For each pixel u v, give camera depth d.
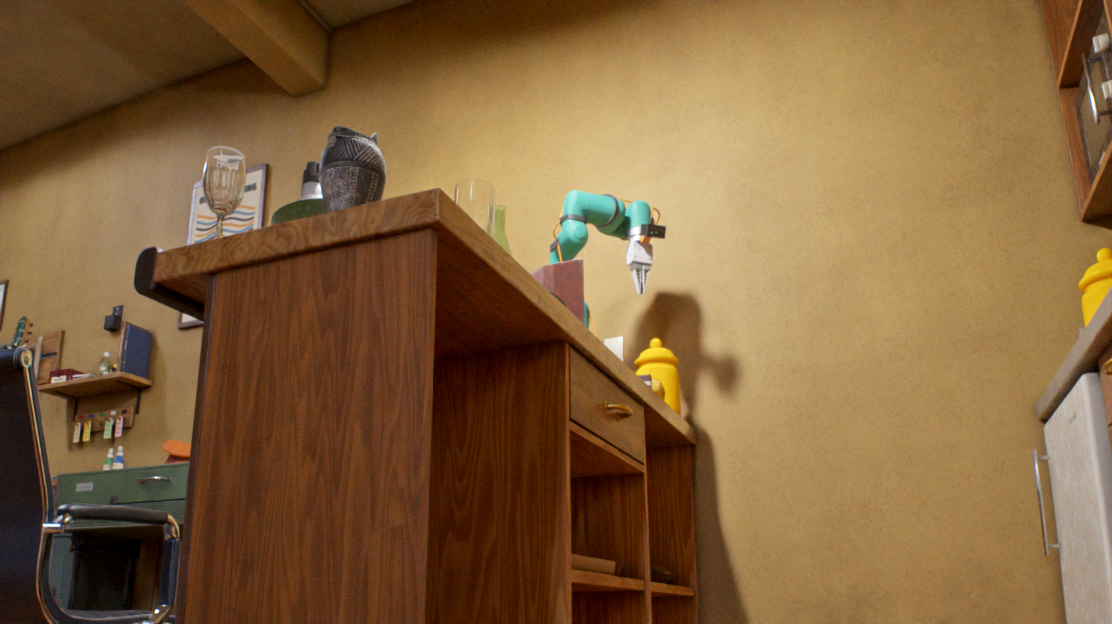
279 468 1.162
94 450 3.737
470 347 1.668
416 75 3.474
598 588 1.888
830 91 2.736
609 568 1.851
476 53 3.372
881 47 2.701
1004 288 2.390
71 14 3.595
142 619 2.076
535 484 1.586
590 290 2.921
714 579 2.529
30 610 1.807
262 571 1.134
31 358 1.819
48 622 1.818
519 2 3.343
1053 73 2.463
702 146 2.875
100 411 3.757
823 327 2.571
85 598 3.237
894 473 2.397
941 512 2.325
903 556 2.338
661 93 2.988
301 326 1.206
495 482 1.621
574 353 1.669
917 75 2.632
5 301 4.271
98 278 3.994
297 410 1.173
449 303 1.434
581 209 2.460
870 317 2.522
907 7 2.695
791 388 2.567
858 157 2.649
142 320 3.799
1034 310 2.343
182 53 3.883
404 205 1.166
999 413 2.322
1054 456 2.114
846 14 2.775
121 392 3.749
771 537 2.491
